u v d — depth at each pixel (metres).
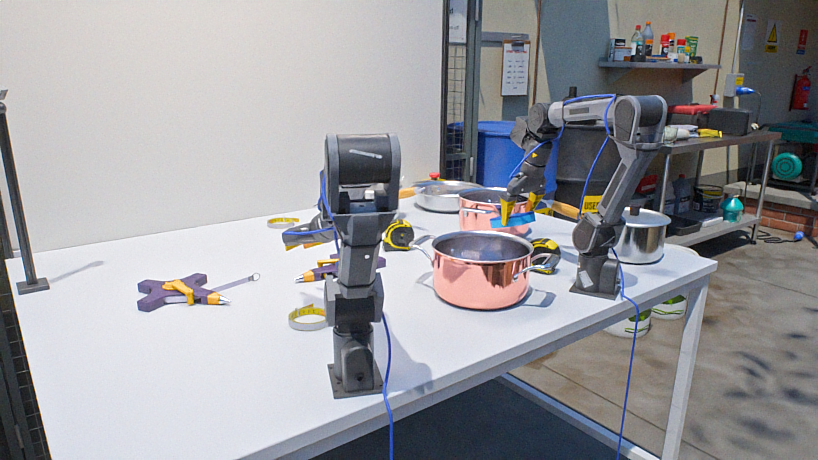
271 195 1.862
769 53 5.224
